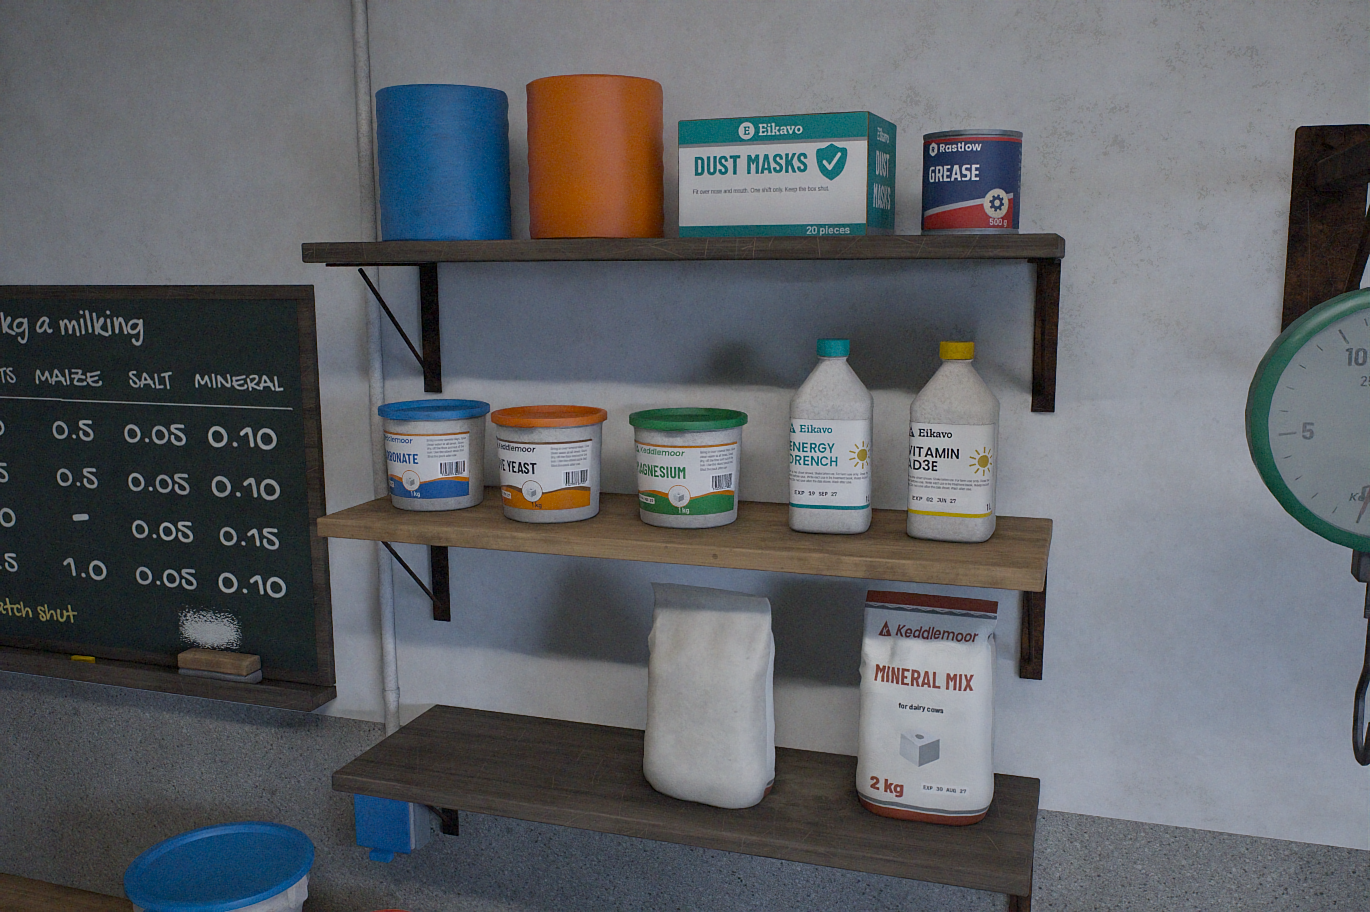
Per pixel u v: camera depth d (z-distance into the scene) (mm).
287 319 1632
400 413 1392
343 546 1681
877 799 1317
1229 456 1299
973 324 1363
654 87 1303
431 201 1342
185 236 1683
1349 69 1206
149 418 1733
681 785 1352
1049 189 1315
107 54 1677
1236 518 1307
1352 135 1208
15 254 1785
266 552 1704
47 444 1802
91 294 1732
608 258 1224
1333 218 1226
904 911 1502
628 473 1526
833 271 1404
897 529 1312
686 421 1289
